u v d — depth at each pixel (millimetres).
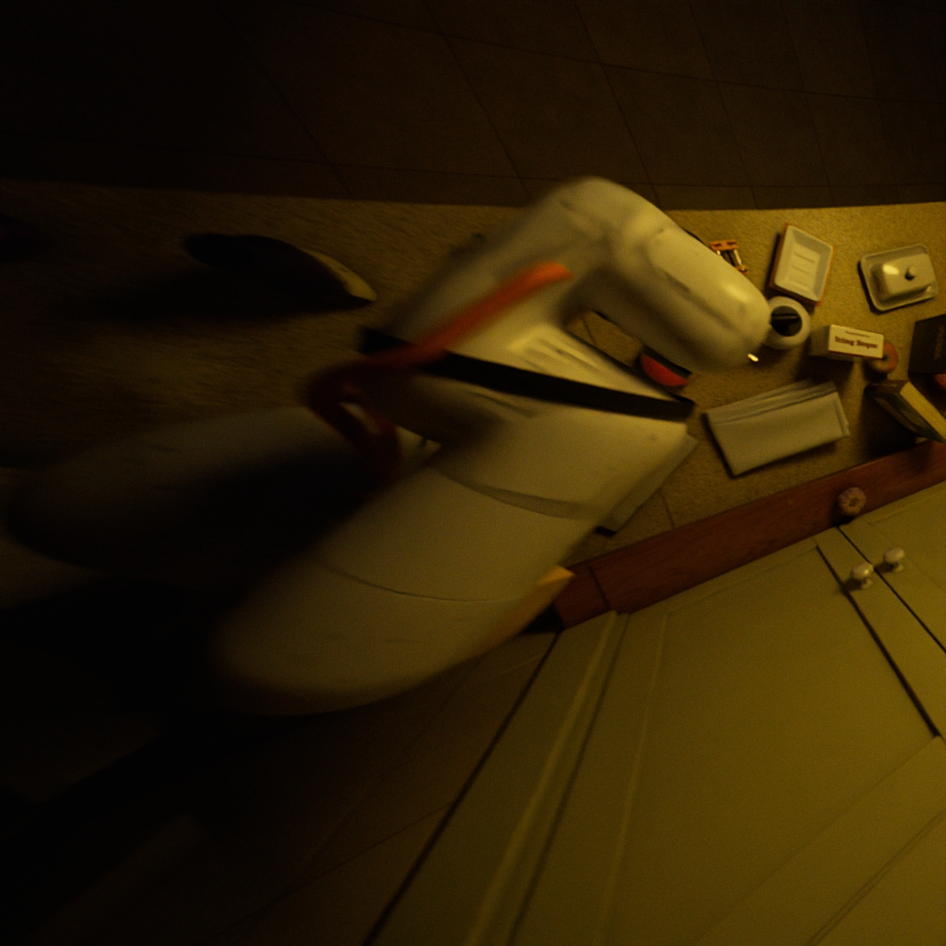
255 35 1145
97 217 541
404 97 1229
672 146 1472
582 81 1366
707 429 793
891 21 1779
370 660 225
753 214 794
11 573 413
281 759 578
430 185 1254
